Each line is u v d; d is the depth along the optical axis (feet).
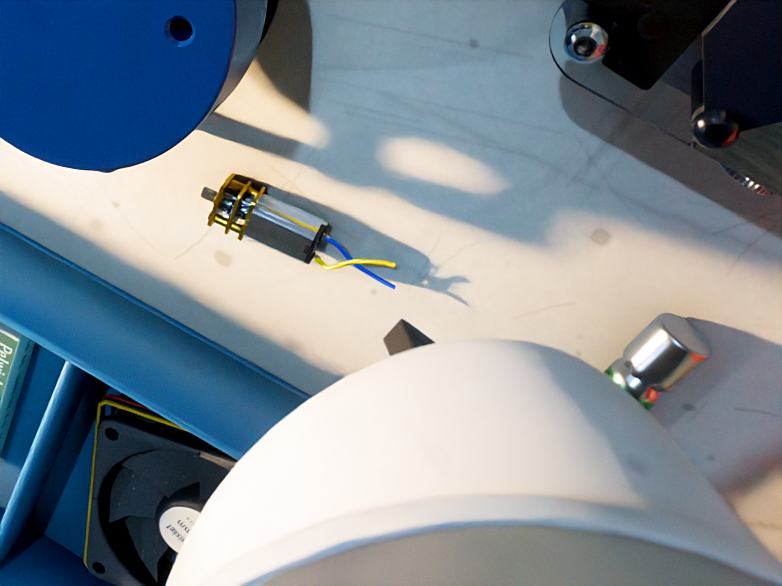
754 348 0.825
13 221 1.081
